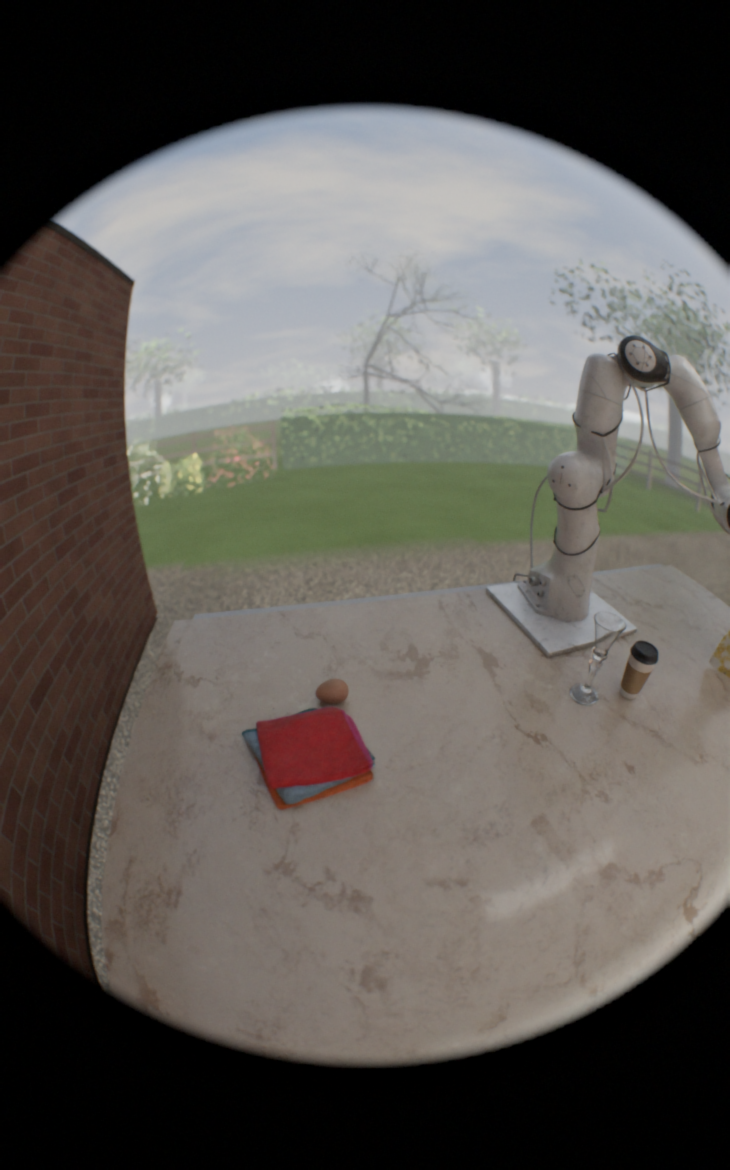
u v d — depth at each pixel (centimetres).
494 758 50.0
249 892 30.3
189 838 36.3
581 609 79.7
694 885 16.0
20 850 41.8
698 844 22.7
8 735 65.8
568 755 47.9
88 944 37.0
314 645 78.3
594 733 50.9
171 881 29.1
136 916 21.8
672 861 23.0
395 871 34.4
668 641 70.7
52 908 35.6
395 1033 10.6
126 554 209.4
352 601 95.6
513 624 83.3
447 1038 8.5
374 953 23.3
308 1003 15.5
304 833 39.6
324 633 82.4
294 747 49.8
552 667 68.2
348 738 51.6
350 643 78.9
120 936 17.3
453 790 45.5
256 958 21.2
